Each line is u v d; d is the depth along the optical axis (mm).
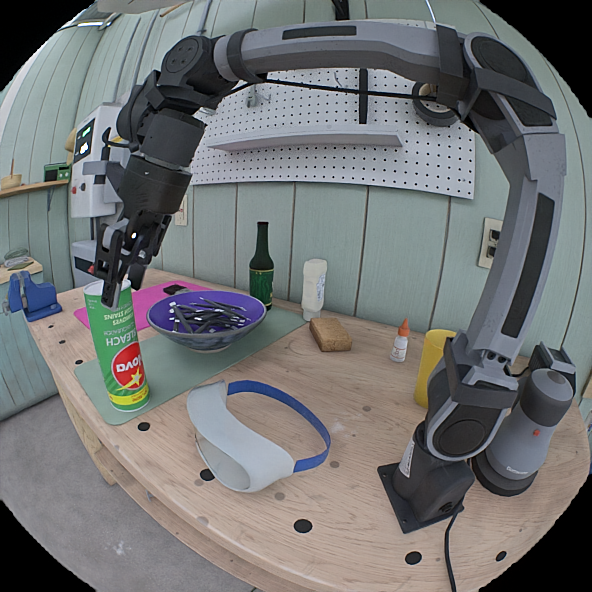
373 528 200
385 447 313
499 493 196
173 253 1051
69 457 963
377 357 538
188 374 446
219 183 855
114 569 458
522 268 143
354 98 561
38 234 1478
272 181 762
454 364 190
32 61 551
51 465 852
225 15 648
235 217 859
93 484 871
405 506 217
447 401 181
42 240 1524
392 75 494
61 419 1198
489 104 133
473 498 207
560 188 111
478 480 230
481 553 123
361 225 673
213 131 789
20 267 1090
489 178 481
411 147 537
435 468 199
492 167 468
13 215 1223
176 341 458
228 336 455
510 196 157
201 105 226
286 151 692
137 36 900
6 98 586
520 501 169
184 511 212
